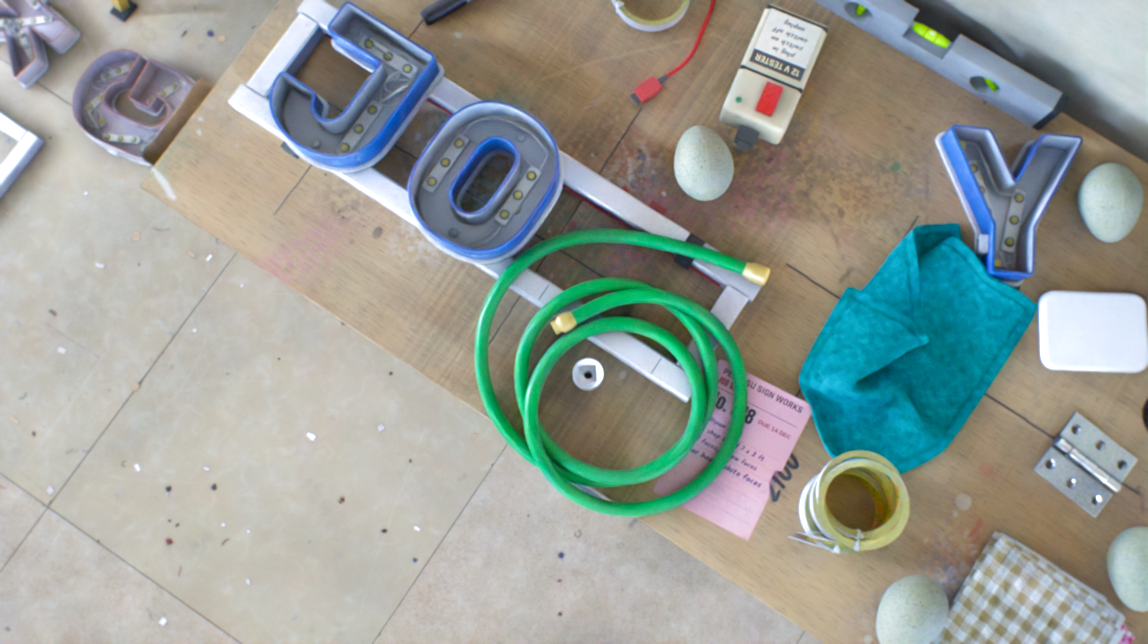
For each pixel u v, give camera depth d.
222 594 1.766
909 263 1.027
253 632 1.756
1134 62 0.977
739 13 1.101
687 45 1.095
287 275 1.058
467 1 1.093
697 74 1.090
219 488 1.795
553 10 1.102
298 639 1.753
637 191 1.070
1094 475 1.012
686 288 1.053
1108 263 1.055
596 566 1.770
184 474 1.799
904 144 1.076
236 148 1.080
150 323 1.842
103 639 1.756
